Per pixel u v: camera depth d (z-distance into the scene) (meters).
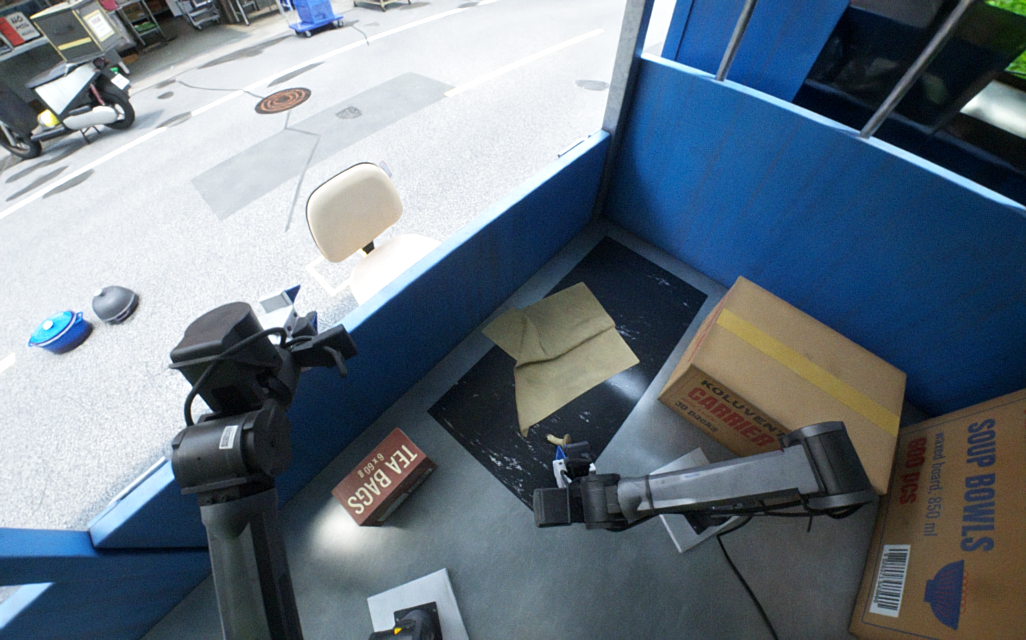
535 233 0.862
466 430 0.773
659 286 0.981
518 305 0.958
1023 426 0.453
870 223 0.617
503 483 0.709
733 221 0.836
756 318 0.686
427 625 0.523
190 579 0.563
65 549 0.343
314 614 0.577
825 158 0.609
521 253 0.867
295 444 0.599
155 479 0.423
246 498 0.232
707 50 0.709
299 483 0.681
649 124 0.828
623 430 0.764
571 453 0.549
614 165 0.983
